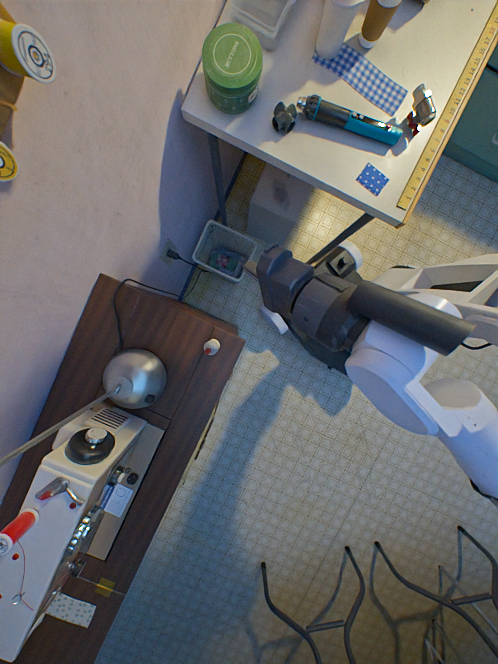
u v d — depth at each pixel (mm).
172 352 517
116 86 360
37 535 334
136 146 456
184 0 410
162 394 524
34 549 335
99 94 341
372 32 467
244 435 1325
